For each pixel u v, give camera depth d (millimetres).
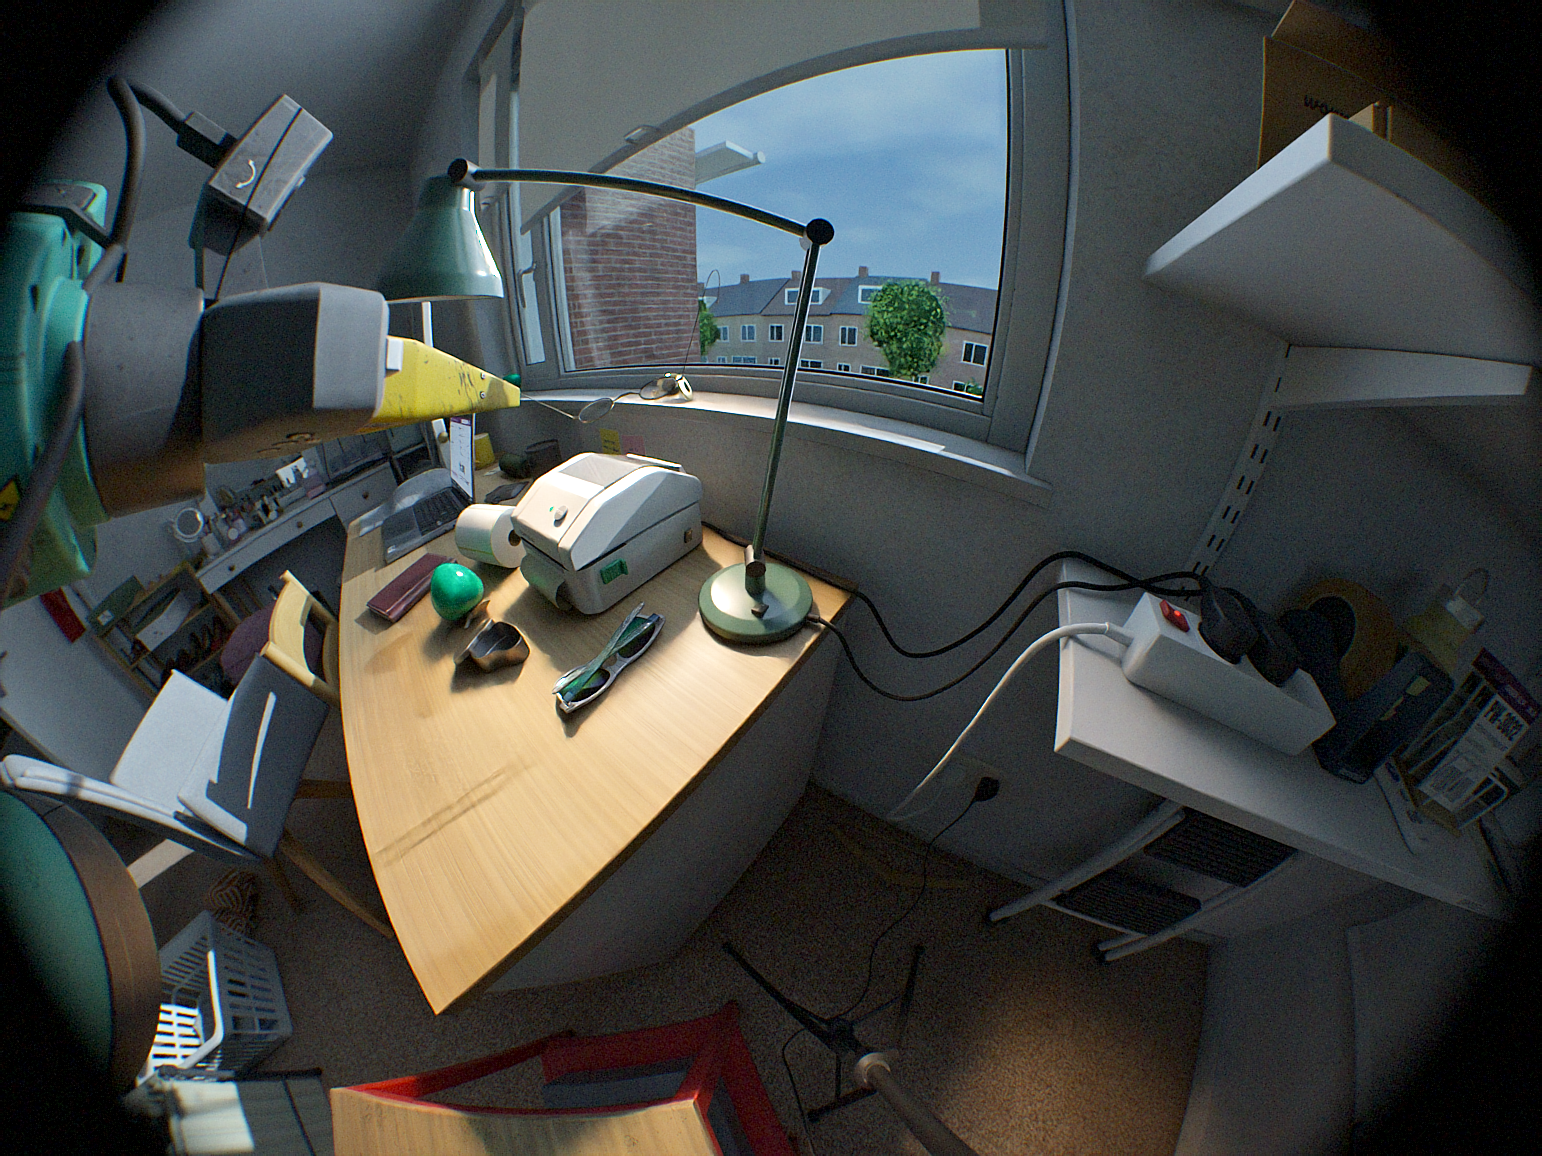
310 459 1013
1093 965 374
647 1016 418
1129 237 136
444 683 309
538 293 766
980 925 550
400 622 379
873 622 536
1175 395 178
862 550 486
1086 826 434
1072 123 121
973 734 515
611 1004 428
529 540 399
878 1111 233
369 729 243
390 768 217
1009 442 381
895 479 408
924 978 474
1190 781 104
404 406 85
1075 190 149
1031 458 302
